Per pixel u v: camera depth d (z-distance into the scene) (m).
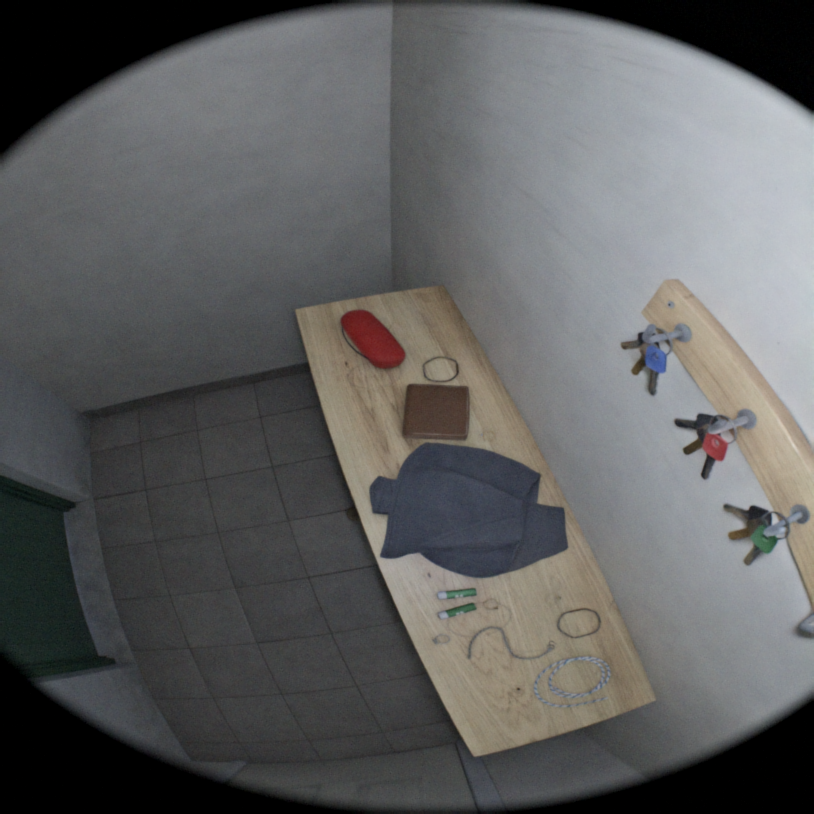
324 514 1.471
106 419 1.615
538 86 0.311
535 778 0.630
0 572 0.851
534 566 0.593
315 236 1.101
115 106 0.503
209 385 1.654
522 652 0.520
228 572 1.331
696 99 0.179
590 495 0.571
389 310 0.834
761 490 0.277
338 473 1.553
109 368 1.353
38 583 1.007
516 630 0.539
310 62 0.561
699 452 0.342
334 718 1.055
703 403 0.323
